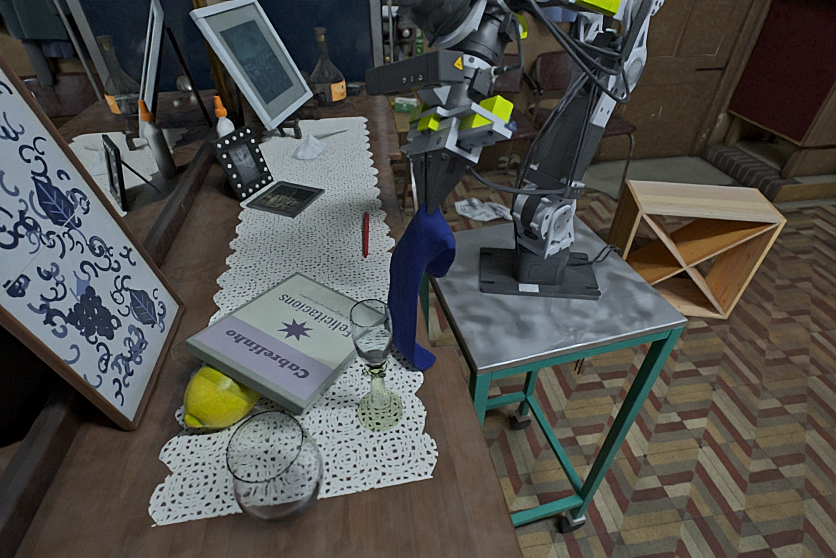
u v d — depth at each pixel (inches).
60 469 18.19
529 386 52.78
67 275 18.02
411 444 18.85
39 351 15.86
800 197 106.32
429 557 15.51
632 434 58.36
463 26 16.15
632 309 28.92
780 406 61.53
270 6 59.30
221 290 27.02
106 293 20.01
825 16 91.68
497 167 121.53
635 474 54.09
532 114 104.76
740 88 113.58
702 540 48.25
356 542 15.91
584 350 27.09
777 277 83.98
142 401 20.52
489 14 17.21
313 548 15.77
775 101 104.44
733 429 58.79
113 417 18.70
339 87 52.56
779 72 102.77
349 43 62.66
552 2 18.57
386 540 15.96
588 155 25.37
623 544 47.99
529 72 106.63
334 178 38.99
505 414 60.89
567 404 62.10
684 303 77.57
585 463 55.27
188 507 16.94
